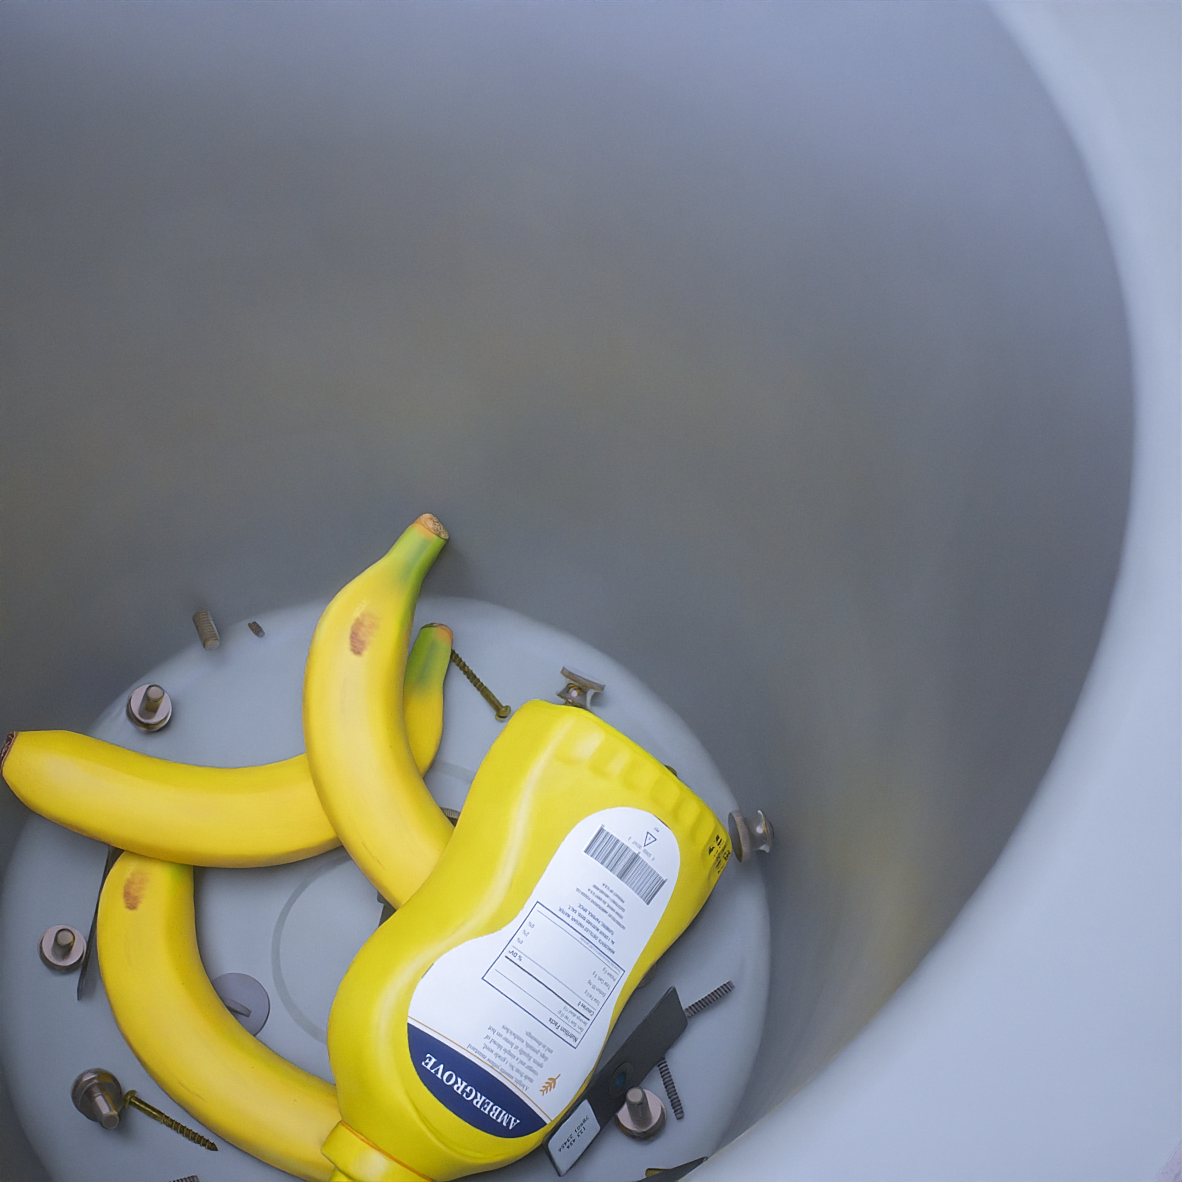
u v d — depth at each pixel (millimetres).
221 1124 508
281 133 420
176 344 486
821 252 356
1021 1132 160
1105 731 185
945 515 330
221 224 448
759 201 367
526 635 639
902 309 332
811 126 333
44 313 448
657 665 599
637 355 456
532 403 508
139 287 459
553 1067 496
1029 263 268
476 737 620
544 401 504
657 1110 529
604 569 572
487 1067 478
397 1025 466
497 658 637
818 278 363
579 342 469
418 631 642
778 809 537
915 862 310
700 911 583
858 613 408
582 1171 534
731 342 416
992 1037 166
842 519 403
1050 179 254
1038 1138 160
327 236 457
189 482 545
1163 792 181
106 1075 536
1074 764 184
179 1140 537
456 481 564
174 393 504
